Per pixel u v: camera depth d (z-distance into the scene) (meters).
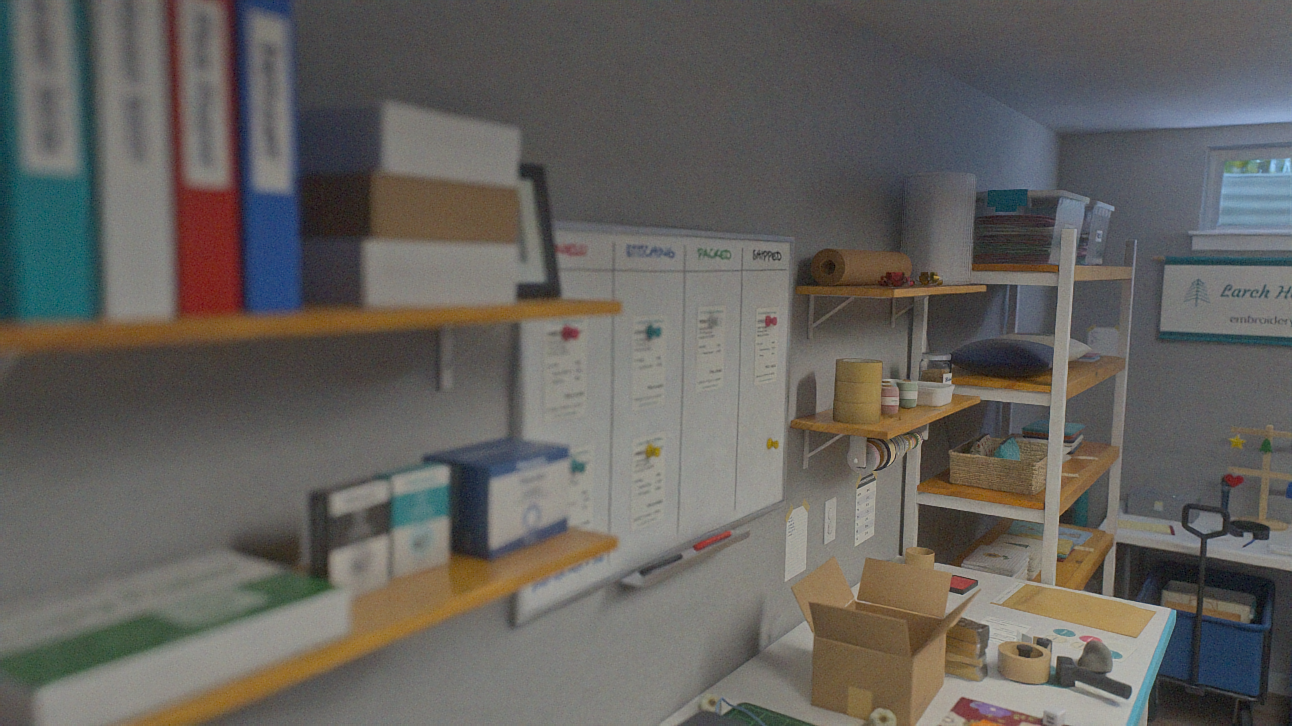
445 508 1.184
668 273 1.800
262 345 1.120
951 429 3.441
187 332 0.789
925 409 2.538
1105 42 2.670
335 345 1.204
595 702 1.727
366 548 1.078
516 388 1.471
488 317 1.078
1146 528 3.980
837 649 1.946
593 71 1.594
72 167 0.713
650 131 1.744
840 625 1.911
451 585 1.113
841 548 2.653
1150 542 3.886
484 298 1.121
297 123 1.039
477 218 1.107
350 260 0.997
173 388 1.036
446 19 1.320
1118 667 2.219
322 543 1.039
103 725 0.769
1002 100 3.612
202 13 0.786
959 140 3.273
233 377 1.093
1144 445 4.460
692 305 1.879
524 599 1.519
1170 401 4.390
